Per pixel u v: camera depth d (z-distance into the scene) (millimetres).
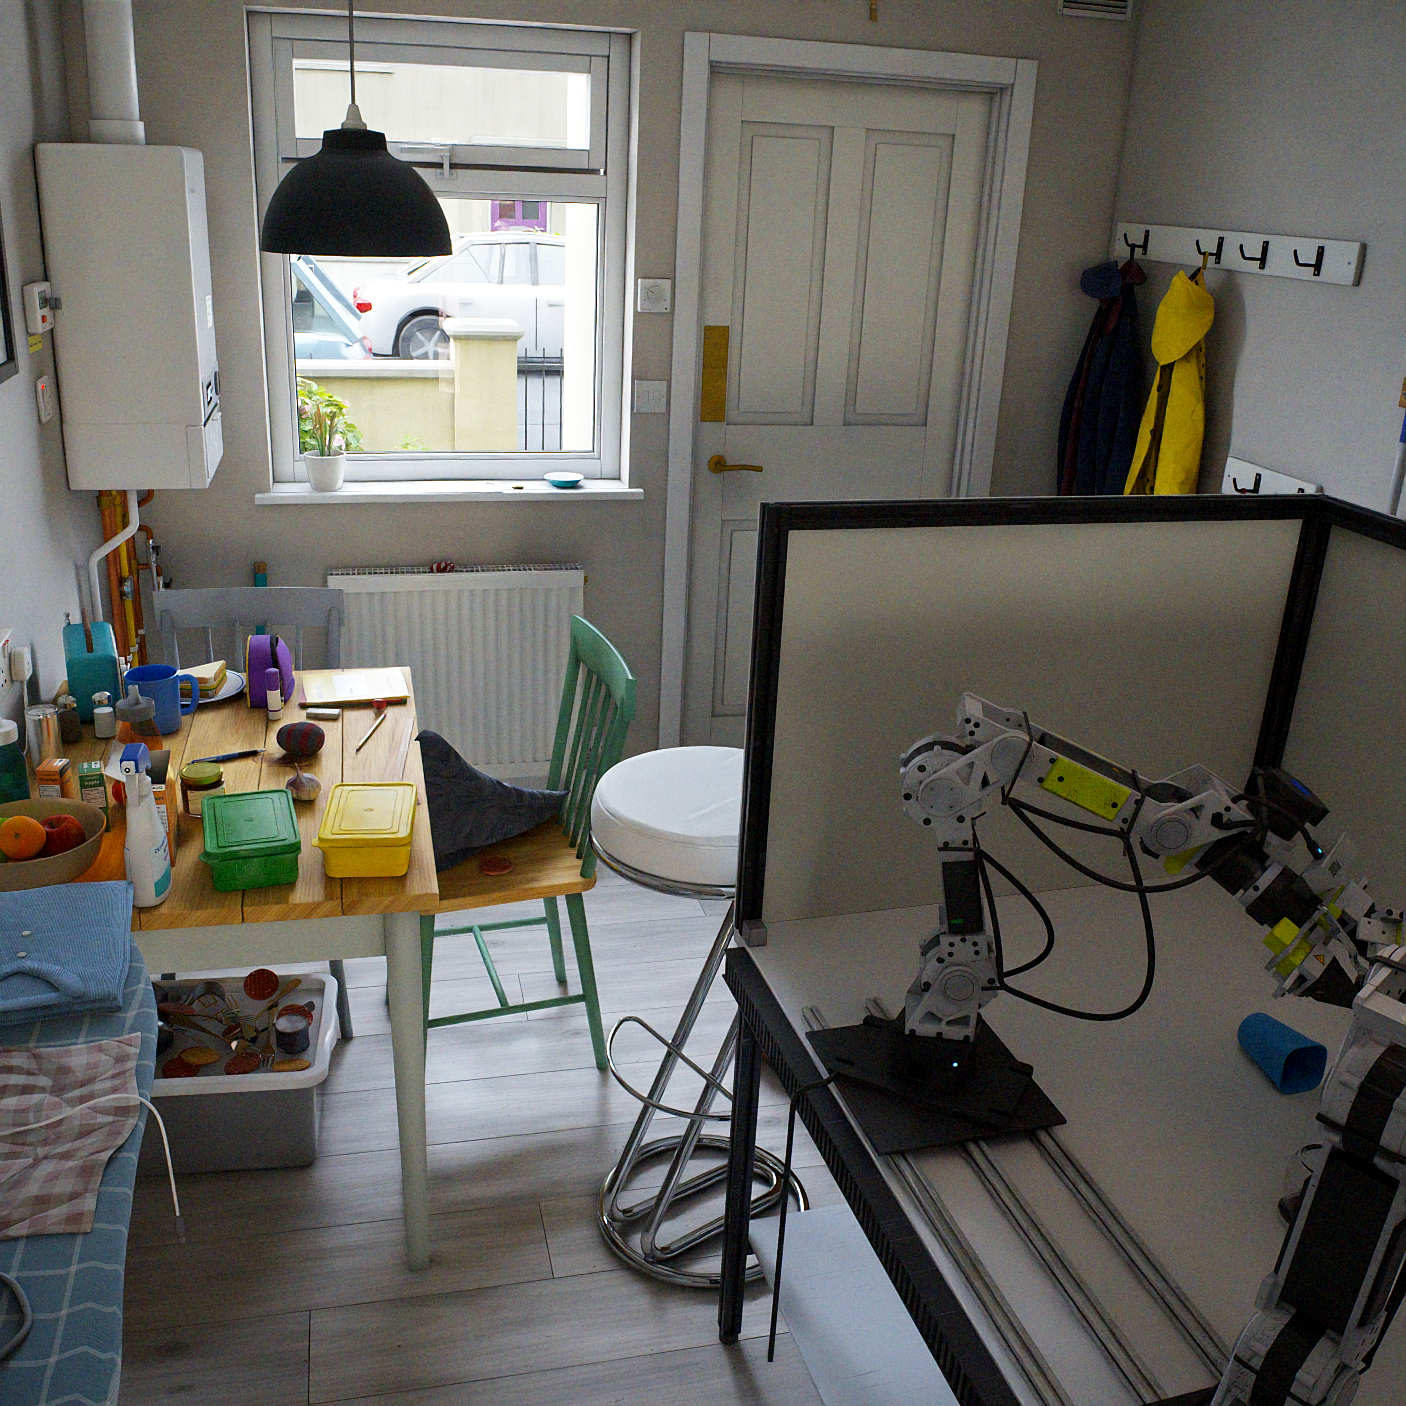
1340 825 1938
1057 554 1838
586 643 2791
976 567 1810
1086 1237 1358
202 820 2029
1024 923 1952
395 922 2014
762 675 1745
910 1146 1441
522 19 3205
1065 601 1869
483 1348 2127
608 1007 3042
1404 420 2625
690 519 3768
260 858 1944
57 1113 1312
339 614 2968
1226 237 3220
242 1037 2510
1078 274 3775
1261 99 3085
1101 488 3724
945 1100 1502
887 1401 1794
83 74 3026
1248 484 3195
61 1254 1140
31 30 2684
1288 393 3061
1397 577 1804
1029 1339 1205
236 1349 2096
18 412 2517
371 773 2362
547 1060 2847
